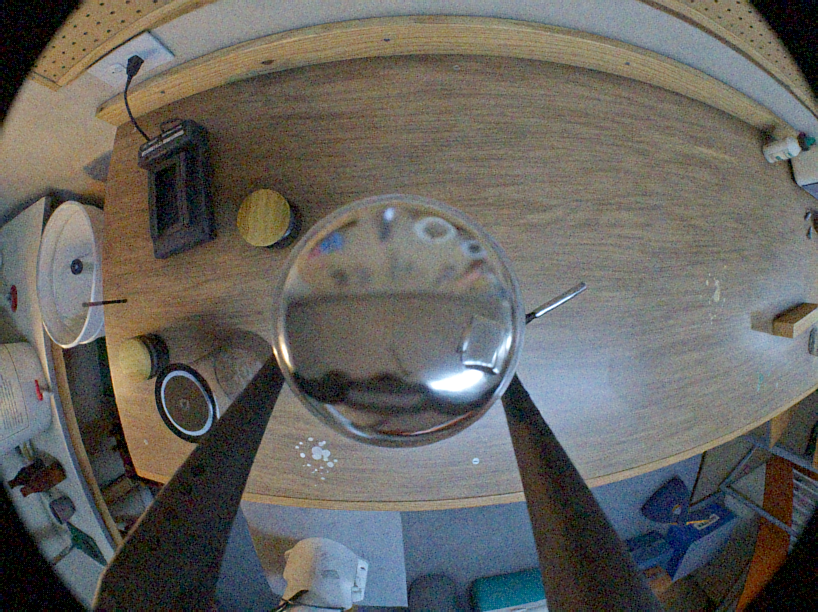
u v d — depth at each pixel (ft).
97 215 1.652
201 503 0.188
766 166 1.353
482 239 0.338
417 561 4.598
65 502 1.740
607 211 1.383
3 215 1.623
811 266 1.390
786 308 1.409
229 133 1.362
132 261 1.394
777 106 1.012
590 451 1.447
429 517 4.542
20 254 1.708
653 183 1.374
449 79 1.350
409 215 0.327
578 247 1.393
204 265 1.397
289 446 1.443
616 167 1.371
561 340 1.415
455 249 0.324
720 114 1.339
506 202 1.383
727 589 3.088
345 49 1.255
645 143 1.362
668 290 1.403
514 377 0.379
